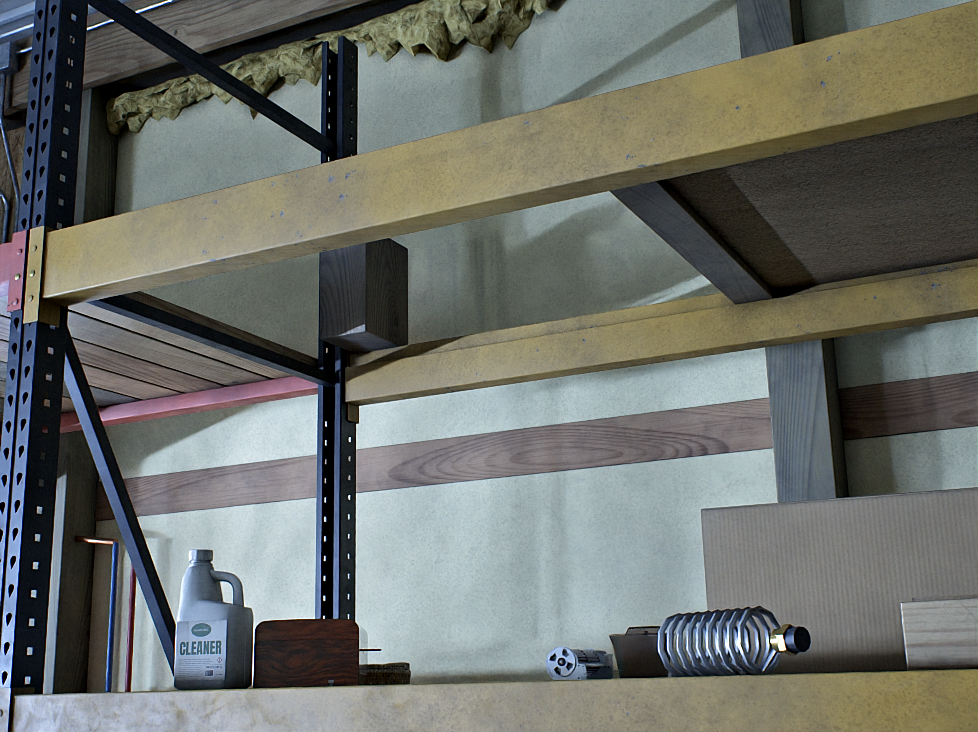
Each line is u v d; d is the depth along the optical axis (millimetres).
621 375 3349
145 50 4228
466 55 3823
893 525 1998
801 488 2918
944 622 1587
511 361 3049
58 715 2119
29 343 2426
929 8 3174
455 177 1979
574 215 3524
